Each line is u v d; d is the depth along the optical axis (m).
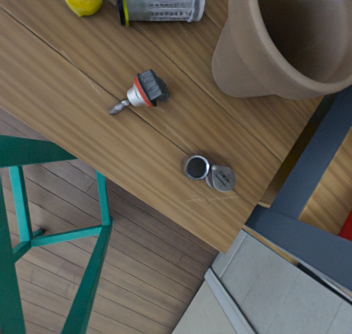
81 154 0.170
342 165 0.206
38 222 0.938
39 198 0.935
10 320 0.189
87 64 0.168
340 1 0.142
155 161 0.189
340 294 0.548
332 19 0.149
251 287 0.916
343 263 0.139
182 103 0.194
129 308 1.080
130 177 0.183
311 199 0.195
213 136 0.205
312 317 0.665
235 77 0.157
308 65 0.163
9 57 0.152
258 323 0.793
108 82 0.174
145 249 1.092
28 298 0.938
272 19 0.174
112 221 0.985
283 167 0.448
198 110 0.199
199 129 0.200
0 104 0.152
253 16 0.101
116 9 0.174
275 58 0.106
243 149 0.216
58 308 0.977
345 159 0.207
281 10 0.166
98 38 0.170
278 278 0.840
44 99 0.160
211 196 0.207
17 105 0.155
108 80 0.174
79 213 0.988
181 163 0.193
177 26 0.190
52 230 0.956
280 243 0.189
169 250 1.134
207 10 0.198
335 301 0.643
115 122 0.177
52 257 0.961
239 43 0.118
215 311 0.996
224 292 1.000
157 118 0.188
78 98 0.167
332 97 0.500
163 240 1.121
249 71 0.126
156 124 0.188
